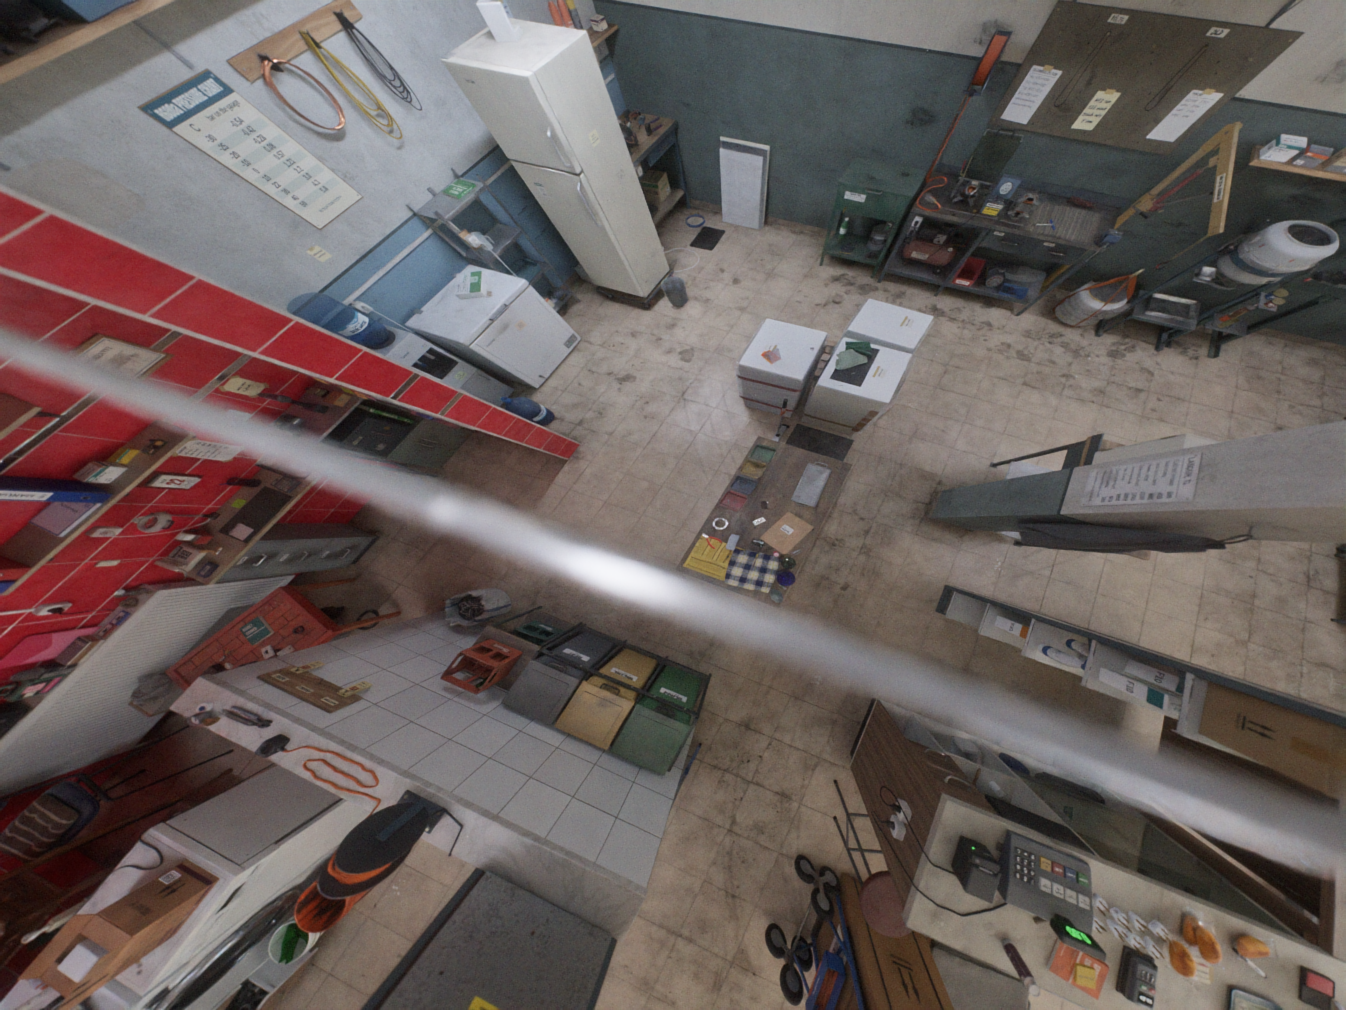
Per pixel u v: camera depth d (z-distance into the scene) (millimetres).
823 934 1936
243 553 2018
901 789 1676
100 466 1583
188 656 2116
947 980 1810
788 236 3713
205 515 2031
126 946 1260
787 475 1979
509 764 1530
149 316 913
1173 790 127
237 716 1396
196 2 1331
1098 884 1337
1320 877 1473
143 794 2246
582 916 1190
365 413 2502
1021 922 1307
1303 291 2761
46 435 1504
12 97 1157
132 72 1295
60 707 1864
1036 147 2443
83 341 1471
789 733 2288
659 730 1765
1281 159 2039
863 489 2808
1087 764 130
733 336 3312
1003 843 1379
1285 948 1272
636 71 2794
